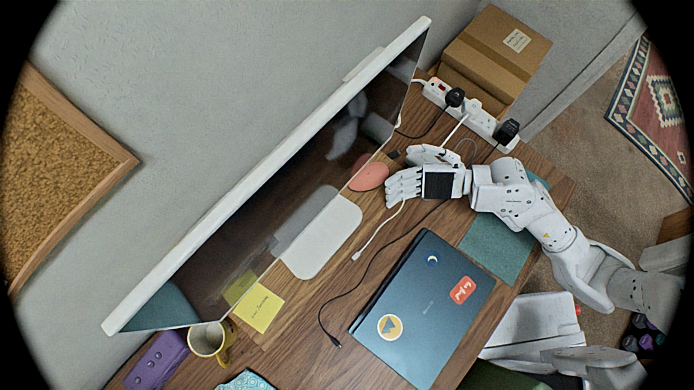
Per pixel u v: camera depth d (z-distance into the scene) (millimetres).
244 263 409
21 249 271
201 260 294
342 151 429
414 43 369
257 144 573
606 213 1612
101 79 260
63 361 471
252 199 297
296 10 413
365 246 752
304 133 307
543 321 1055
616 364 555
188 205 520
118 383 628
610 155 1739
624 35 849
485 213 794
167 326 330
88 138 270
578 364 647
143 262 514
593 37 953
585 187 1658
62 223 303
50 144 242
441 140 863
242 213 300
